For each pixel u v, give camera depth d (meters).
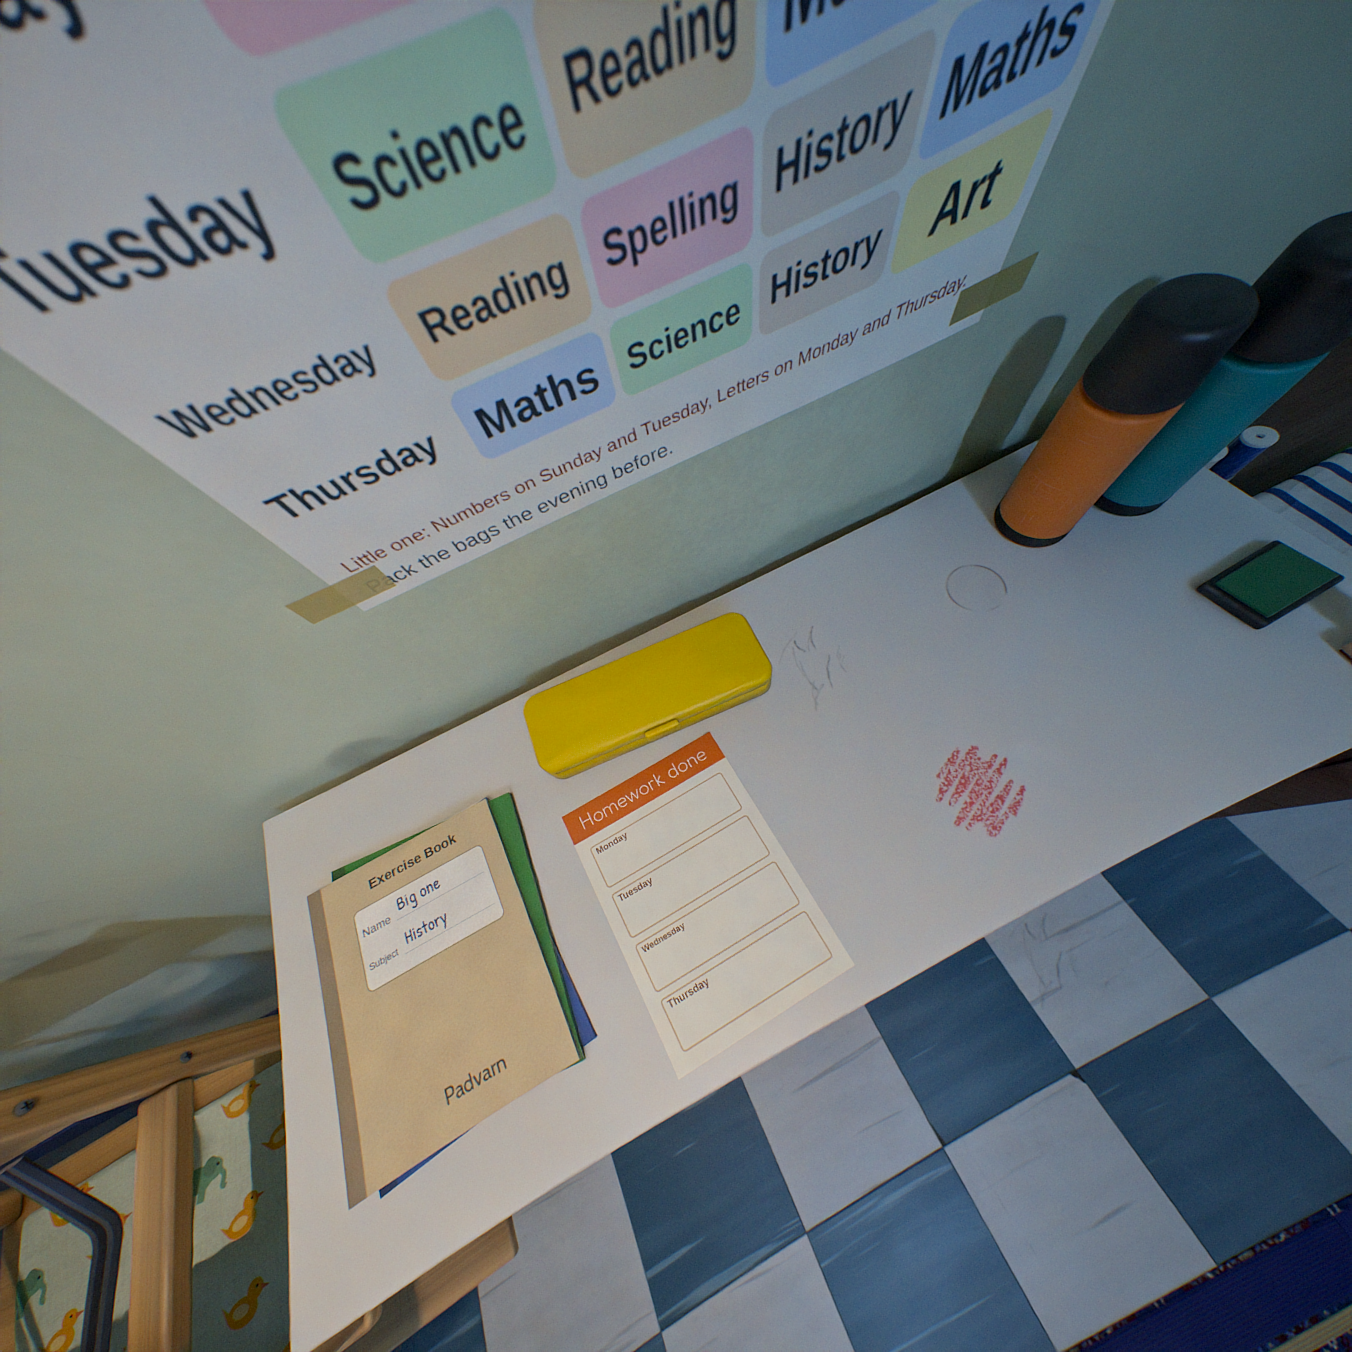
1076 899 1.098
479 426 0.280
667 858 0.411
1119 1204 0.922
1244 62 0.322
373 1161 0.346
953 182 0.290
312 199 0.191
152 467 0.235
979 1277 0.907
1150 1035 1.000
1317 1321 0.855
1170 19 0.282
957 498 0.515
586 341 0.268
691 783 0.433
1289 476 0.610
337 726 0.437
